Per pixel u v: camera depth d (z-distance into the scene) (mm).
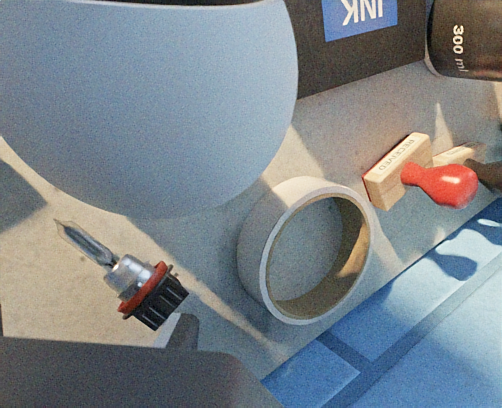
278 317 246
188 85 78
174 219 203
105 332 205
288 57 95
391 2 210
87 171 86
